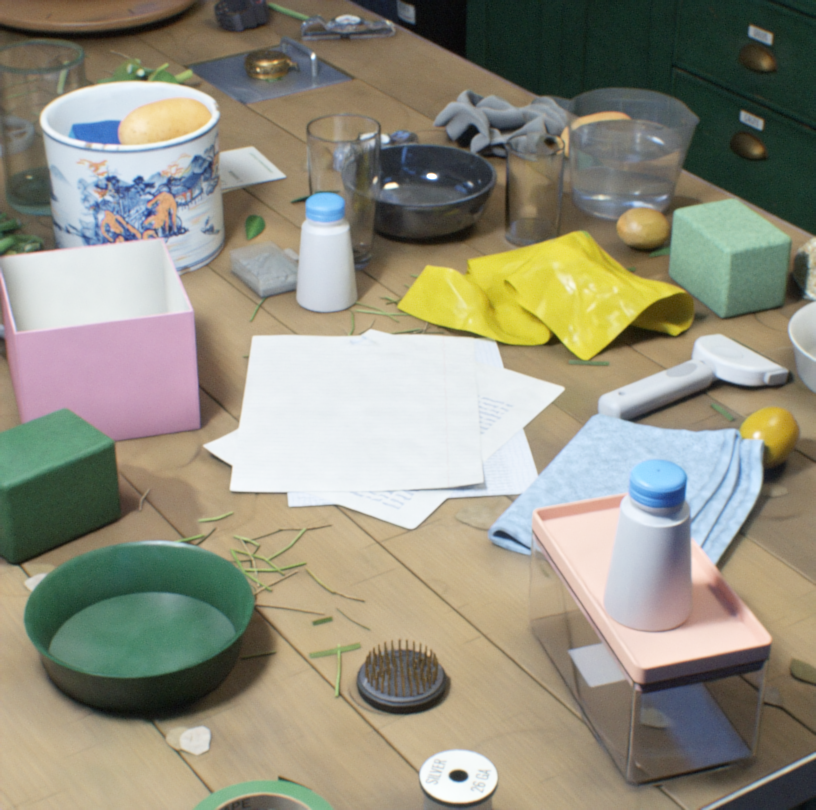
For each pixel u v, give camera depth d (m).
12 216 2.096
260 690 1.388
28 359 1.622
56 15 2.567
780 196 3.677
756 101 3.654
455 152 2.111
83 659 1.412
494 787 1.224
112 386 1.658
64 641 1.431
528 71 4.272
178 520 1.579
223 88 2.436
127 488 1.621
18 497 1.493
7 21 2.566
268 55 2.479
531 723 1.357
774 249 1.869
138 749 1.331
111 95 2.032
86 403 1.659
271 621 1.460
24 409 1.645
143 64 2.508
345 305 1.903
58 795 1.290
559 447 1.680
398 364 1.800
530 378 1.784
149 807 1.280
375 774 1.310
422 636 1.444
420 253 2.018
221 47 2.565
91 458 1.529
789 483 1.631
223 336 1.857
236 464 1.645
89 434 1.546
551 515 1.407
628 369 1.802
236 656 1.399
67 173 1.919
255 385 1.769
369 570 1.518
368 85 2.444
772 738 1.343
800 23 3.499
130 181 1.901
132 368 1.655
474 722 1.357
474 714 1.365
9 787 1.297
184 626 1.447
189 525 1.573
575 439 1.661
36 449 1.526
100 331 1.628
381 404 1.739
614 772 1.312
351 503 1.597
